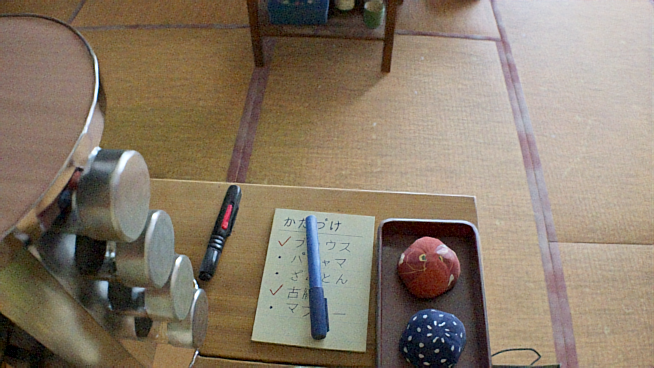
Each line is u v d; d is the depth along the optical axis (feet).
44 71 0.828
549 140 5.067
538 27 6.269
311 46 5.943
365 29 5.349
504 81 5.600
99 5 6.621
